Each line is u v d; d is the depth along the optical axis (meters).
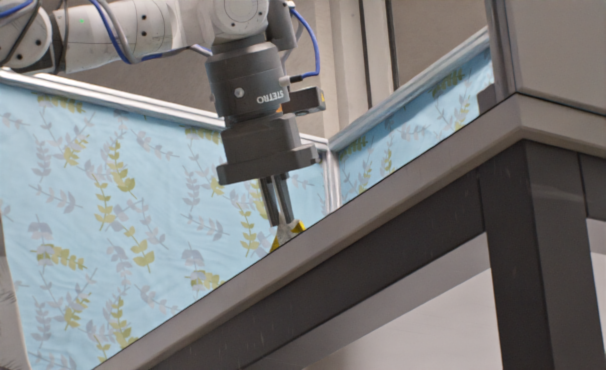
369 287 1.151
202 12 1.935
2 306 1.378
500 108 1.046
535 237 1.011
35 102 2.415
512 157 1.043
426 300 1.164
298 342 1.229
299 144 1.951
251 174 1.937
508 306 1.020
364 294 1.155
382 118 2.578
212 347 1.322
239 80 1.907
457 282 1.135
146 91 3.556
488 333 1.383
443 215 1.093
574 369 0.985
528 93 1.039
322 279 1.204
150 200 2.462
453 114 2.433
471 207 1.069
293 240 1.228
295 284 1.234
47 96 2.430
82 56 1.871
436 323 1.351
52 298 2.305
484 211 1.057
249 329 1.279
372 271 1.152
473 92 2.401
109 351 2.324
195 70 3.377
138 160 2.477
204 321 1.320
